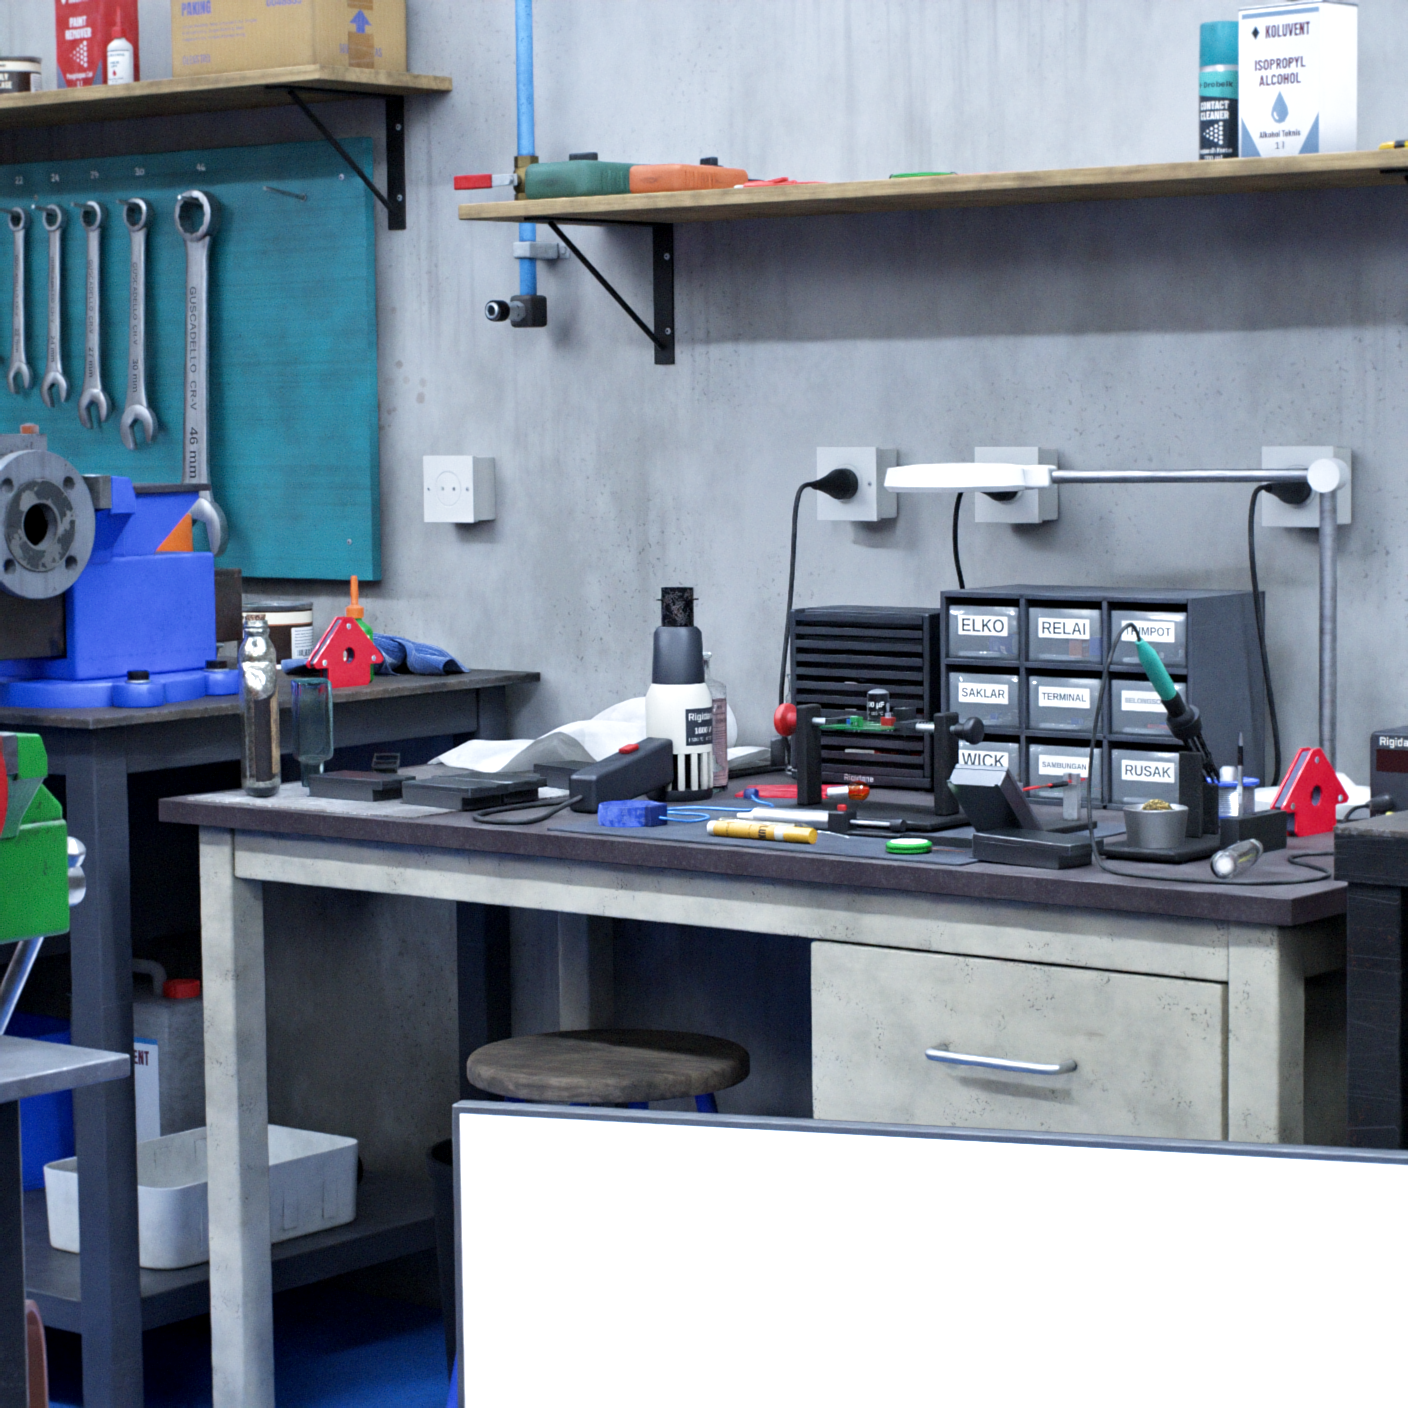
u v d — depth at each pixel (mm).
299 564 4628
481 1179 2890
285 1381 4292
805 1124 2797
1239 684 3642
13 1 4949
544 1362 2887
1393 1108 2906
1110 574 3904
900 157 4036
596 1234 2863
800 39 4111
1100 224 3878
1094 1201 2731
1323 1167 2673
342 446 4563
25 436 3934
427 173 4489
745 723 4238
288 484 4629
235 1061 3851
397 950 4626
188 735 4012
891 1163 2780
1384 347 3676
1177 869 3176
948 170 3996
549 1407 2889
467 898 3624
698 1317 2842
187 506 4127
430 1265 4632
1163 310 3837
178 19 4442
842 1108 3343
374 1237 4291
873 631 3846
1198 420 3820
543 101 4361
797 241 4136
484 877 3607
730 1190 2824
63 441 4895
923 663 3810
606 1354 2869
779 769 4050
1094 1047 3162
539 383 4400
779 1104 4250
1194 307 3812
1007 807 3256
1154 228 3836
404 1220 4353
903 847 3276
